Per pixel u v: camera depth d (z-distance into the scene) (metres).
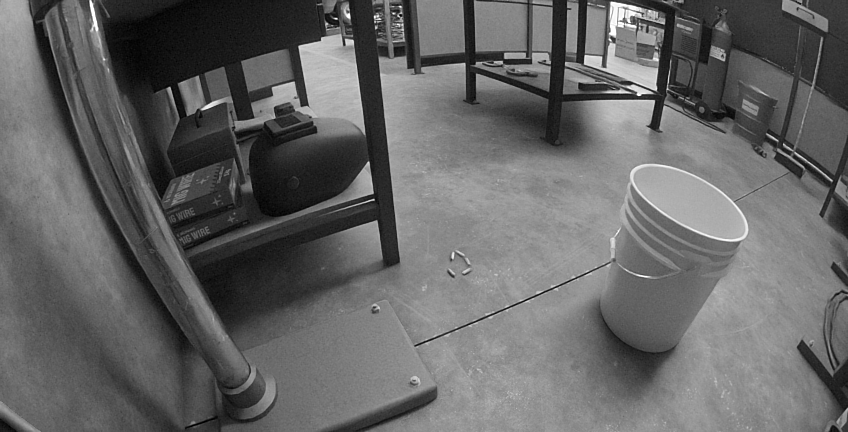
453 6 2.575
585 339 0.833
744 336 0.757
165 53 0.830
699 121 2.159
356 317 0.878
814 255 0.962
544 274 1.003
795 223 1.145
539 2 2.742
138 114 0.926
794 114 1.553
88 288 0.503
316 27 0.991
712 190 0.649
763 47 1.521
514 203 1.269
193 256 0.840
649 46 4.218
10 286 0.284
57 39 0.199
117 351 0.554
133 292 0.700
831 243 1.016
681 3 2.066
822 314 0.736
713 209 0.663
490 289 0.978
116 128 0.314
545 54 3.927
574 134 1.755
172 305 0.493
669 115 2.195
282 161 0.829
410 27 2.650
